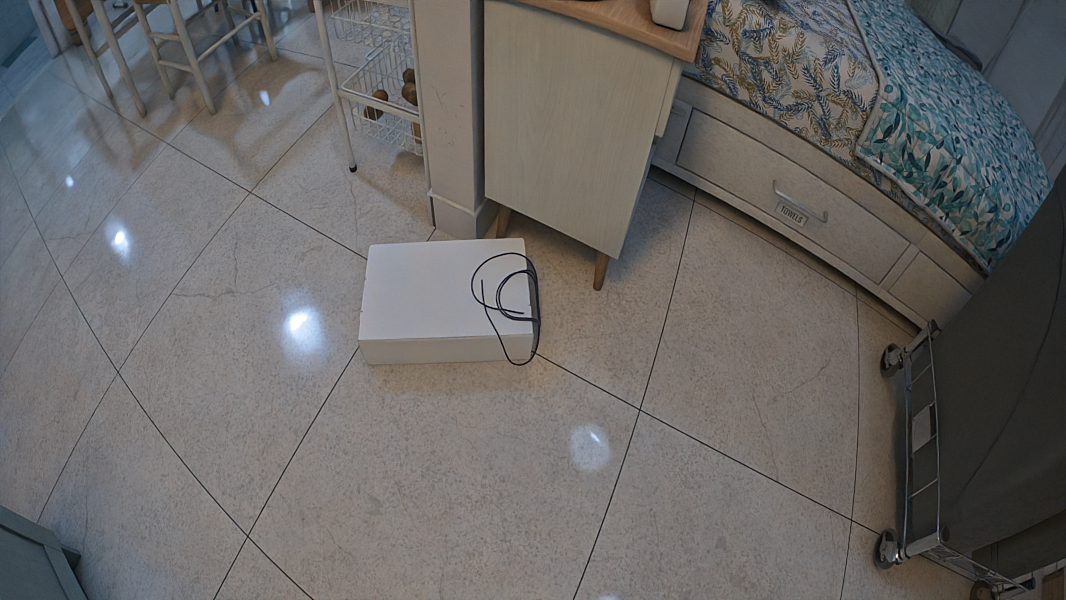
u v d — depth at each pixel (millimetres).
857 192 857
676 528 760
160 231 1105
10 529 417
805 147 882
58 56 2104
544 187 871
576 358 936
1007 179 598
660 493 795
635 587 709
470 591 708
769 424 858
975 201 617
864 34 791
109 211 1159
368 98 993
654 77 601
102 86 1654
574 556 740
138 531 693
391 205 1141
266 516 749
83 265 1042
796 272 1070
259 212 1133
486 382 907
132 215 1144
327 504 772
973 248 677
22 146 1482
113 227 1121
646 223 1130
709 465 819
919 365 746
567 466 824
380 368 915
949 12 1677
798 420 859
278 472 794
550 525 769
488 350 895
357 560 725
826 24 795
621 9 580
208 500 750
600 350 946
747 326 981
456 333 857
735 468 813
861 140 755
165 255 1059
